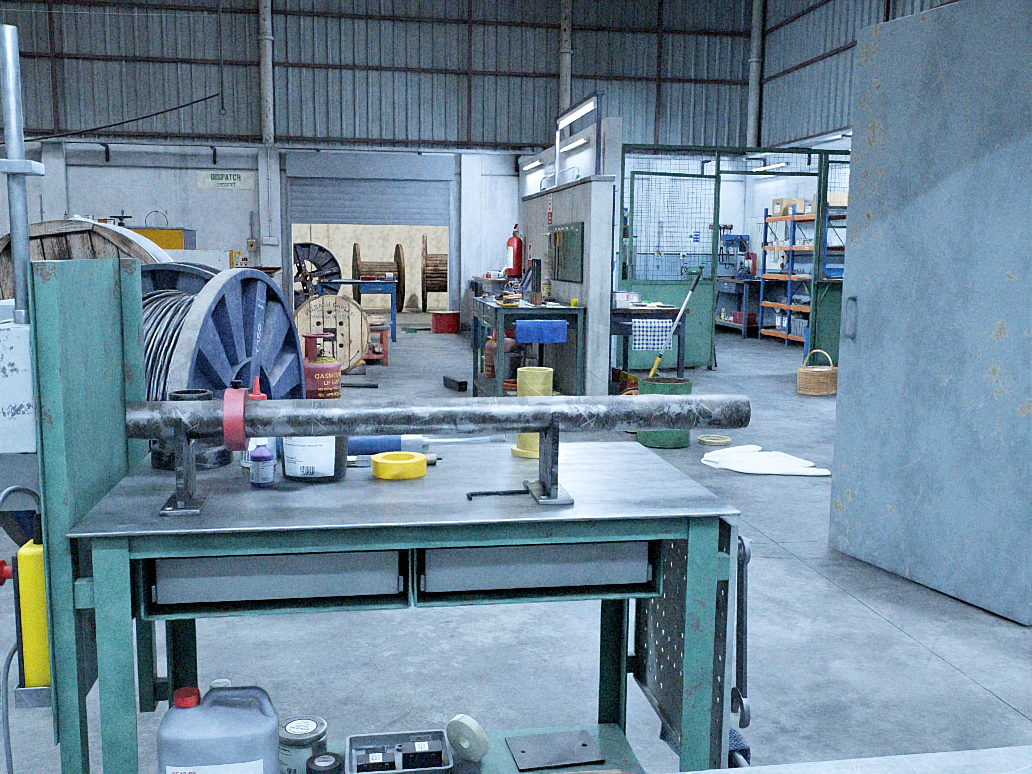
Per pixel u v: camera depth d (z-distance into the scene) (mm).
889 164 3673
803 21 14344
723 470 5563
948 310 3455
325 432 1531
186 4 14390
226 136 14660
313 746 1891
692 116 15801
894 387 3701
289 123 14825
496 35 15153
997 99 3234
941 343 3490
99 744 2410
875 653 3018
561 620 3260
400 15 14892
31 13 14066
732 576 1570
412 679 2797
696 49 15681
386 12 14854
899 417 3686
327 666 2878
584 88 15462
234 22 14509
